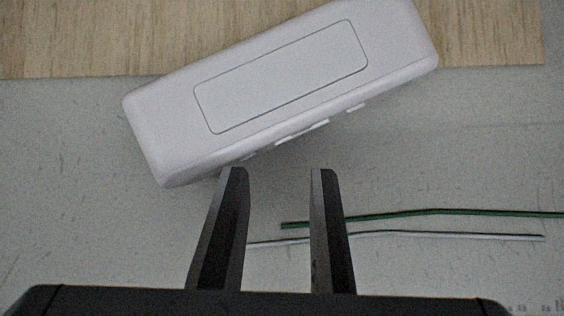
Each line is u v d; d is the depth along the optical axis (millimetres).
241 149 152
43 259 221
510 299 206
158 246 219
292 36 152
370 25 152
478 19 225
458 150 218
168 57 231
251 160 223
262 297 70
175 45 231
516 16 224
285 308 68
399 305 68
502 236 208
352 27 150
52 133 231
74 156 228
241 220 115
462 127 220
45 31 237
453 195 215
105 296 70
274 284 213
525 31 222
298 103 151
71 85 235
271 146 185
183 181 154
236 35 230
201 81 151
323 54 150
